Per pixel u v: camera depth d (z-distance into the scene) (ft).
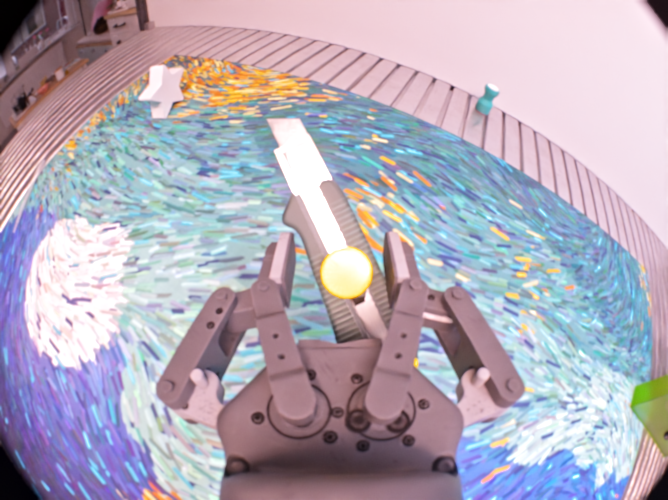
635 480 0.493
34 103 2.998
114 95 1.302
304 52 1.630
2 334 0.540
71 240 0.827
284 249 0.482
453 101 1.543
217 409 0.288
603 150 1.350
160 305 0.791
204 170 1.056
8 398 0.420
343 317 0.516
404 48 1.580
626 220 1.374
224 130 1.176
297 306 0.857
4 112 3.633
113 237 0.868
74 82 1.436
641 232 1.368
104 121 1.170
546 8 0.889
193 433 0.630
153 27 1.936
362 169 1.146
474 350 0.331
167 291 0.816
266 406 0.278
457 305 0.384
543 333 0.901
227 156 1.102
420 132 1.321
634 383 0.803
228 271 0.878
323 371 0.315
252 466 0.222
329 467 0.227
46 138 1.091
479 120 1.488
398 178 1.148
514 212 1.163
